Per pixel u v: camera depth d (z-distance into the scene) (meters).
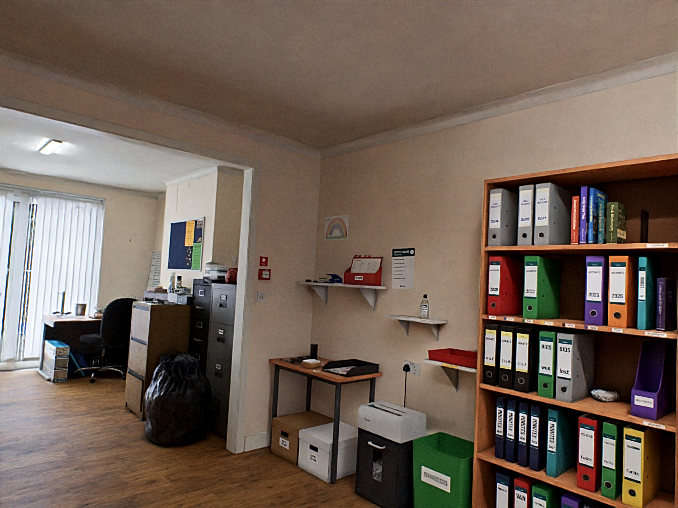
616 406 2.101
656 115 2.231
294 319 3.918
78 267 6.291
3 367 5.771
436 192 3.162
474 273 2.898
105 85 2.862
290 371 3.531
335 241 3.897
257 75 2.633
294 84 2.727
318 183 4.105
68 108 2.756
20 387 5.066
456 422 2.911
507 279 2.471
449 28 2.047
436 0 1.852
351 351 3.654
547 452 2.199
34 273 5.938
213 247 4.818
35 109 2.628
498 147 2.841
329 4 1.918
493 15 1.932
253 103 3.062
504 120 2.825
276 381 3.650
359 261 3.600
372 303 3.493
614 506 1.947
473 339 2.867
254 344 3.645
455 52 2.253
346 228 3.807
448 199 3.085
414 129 3.322
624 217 2.147
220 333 3.993
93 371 5.935
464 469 2.441
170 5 1.988
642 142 2.267
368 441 2.906
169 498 2.766
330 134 3.622
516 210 2.563
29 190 5.956
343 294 3.774
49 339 5.885
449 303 3.017
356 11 1.957
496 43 2.151
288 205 3.877
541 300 2.302
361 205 3.697
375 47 2.248
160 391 3.607
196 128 3.314
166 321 4.315
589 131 2.454
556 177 2.299
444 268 3.066
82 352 6.145
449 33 2.088
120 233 6.595
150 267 6.847
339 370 3.302
